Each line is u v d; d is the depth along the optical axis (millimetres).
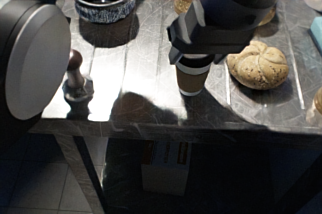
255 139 595
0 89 190
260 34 710
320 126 587
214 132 584
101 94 619
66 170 1460
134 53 676
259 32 713
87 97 607
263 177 1216
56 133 623
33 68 208
